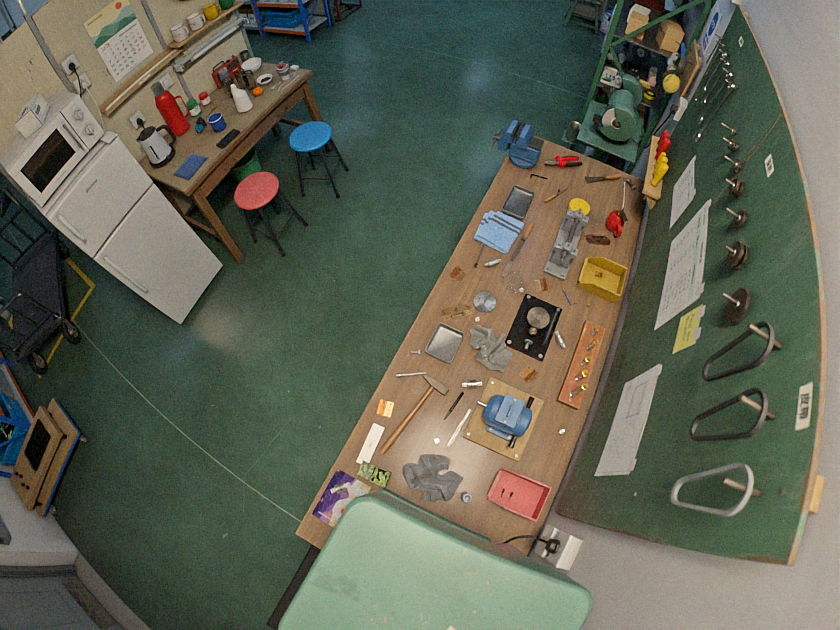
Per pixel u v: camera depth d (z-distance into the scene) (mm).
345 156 2871
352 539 417
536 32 3822
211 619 1439
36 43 970
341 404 2037
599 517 682
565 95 3233
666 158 1239
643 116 2196
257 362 2144
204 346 2187
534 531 1045
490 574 394
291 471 1867
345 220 2589
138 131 1860
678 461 517
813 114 426
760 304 464
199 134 2017
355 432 1201
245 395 2053
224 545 1658
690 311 719
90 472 1769
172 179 1853
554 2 4304
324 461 1896
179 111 1924
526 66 3452
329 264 2435
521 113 3091
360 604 377
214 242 2539
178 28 1653
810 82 434
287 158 2888
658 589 404
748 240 560
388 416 1223
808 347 322
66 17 1049
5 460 1455
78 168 1249
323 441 1944
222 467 1860
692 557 381
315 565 400
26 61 970
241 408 2018
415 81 3318
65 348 2159
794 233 416
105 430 1909
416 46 3635
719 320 581
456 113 3086
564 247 1353
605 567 586
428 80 3323
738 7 787
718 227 709
